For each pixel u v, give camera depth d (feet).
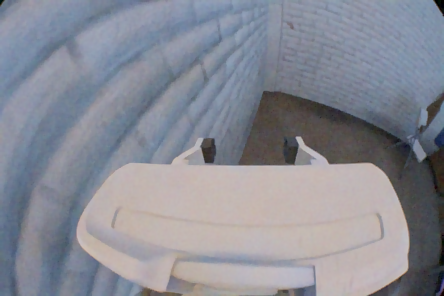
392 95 3.095
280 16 3.408
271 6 3.206
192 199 0.232
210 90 1.410
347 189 0.190
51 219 0.294
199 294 0.832
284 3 3.008
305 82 5.335
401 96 2.750
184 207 0.221
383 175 0.181
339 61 3.771
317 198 0.194
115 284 0.648
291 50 4.468
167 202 0.232
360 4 1.497
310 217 0.173
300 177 0.233
